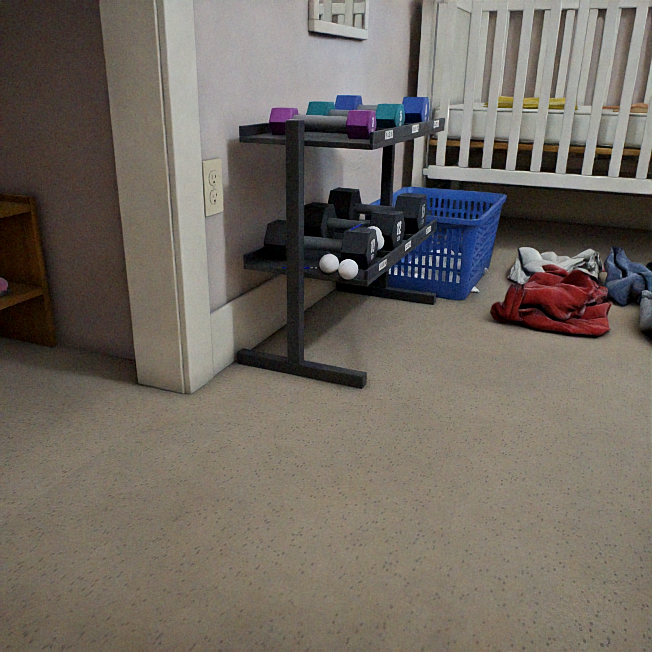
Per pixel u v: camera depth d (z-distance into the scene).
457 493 1.062
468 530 0.976
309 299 1.893
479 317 1.850
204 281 1.355
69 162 1.420
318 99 1.767
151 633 0.787
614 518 1.007
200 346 1.380
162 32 1.121
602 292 1.864
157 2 1.106
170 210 1.236
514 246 2.646
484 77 3.048
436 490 1.069
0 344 1.616
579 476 1.113
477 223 1.866
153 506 1.019
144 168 1.225
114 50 1.165
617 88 2.846
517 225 3.030
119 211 1.410
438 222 1.909
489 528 0.981
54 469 1.110
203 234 1.324
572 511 1.022
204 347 1.396
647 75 2.785
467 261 1.929
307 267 1.433
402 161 2.577
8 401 1.337
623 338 1.715
